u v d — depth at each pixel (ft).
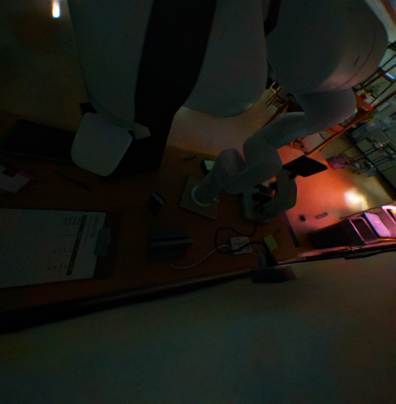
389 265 1.234
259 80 0.405
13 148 1.716
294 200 2.151
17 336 0.985
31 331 1.065
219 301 0.991
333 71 0.592
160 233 1.935
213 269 2.030
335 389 0.239
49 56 6.028
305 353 0.336
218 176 1.908
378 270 1.109
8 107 4.382
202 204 2.388
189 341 0.491
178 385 0.305
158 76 0.287
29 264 1.348
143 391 0.305
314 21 0.522
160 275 1.739
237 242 2.295
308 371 0.284
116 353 0.495
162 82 0.298
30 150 1.778
